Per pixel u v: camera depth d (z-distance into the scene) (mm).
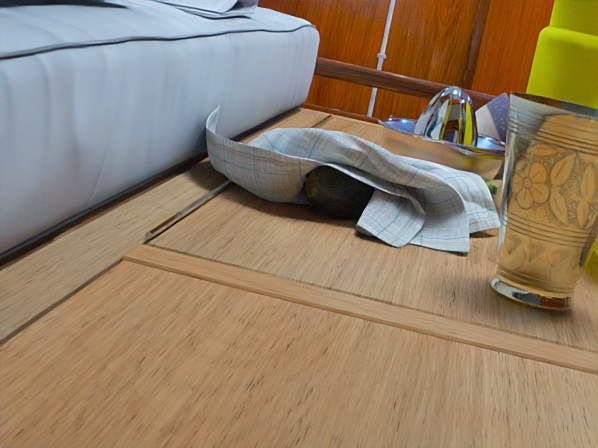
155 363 408
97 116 546
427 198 734
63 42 505
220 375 410
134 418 356
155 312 466
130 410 361
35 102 464
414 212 718
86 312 448
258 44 925
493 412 428
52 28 516
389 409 410
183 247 578
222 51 795
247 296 517
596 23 815
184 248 576
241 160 724
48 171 496
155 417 360
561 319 587
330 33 2105
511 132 588
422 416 409
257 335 464
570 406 452
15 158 452
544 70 835
